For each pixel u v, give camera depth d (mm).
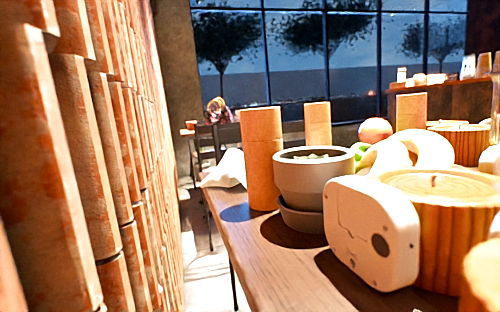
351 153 242
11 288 104
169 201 1036
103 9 354
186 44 3319
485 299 79
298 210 251
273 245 232
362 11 4061
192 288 1252
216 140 960
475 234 144
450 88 2144
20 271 148
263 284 182
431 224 152
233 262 235
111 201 236
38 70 140
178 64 3328
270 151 298
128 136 370
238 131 994
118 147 299
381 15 4169
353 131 4278
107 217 229
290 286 177
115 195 296
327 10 3886
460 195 165
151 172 659
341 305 157
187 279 1325
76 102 207
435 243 153
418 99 480
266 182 304
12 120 135
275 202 310
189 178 3448
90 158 216
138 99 563
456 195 166
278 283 182
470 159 411
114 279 237
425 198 156
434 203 150
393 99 2710
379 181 197
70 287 156
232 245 240
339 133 4204
